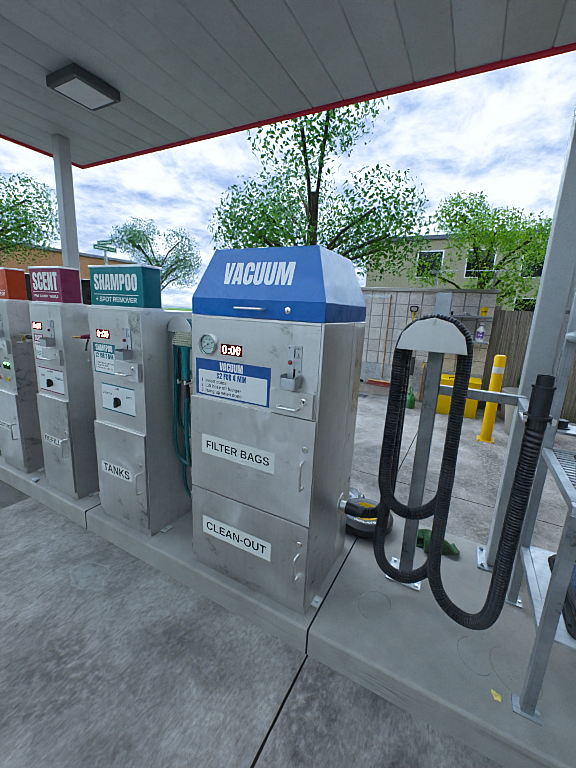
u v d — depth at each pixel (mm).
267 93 2134
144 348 1624
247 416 1359
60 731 1090
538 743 1025
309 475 1265
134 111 2416
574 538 954
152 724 1120
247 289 1295
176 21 1625
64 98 2309
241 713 1163
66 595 1588
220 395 1428
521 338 4797
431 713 1149
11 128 2762
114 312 1669
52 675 1250
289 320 1276
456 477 2959
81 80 2007
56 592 1601
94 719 1125
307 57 1815
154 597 1602
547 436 1361
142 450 1722
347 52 1764
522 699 1102
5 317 2200
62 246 3014
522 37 1614
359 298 1492
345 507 1608
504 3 1446
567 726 1072
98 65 1960
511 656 1286
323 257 1198
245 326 1309
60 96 2288
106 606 1542
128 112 2433
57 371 2007
